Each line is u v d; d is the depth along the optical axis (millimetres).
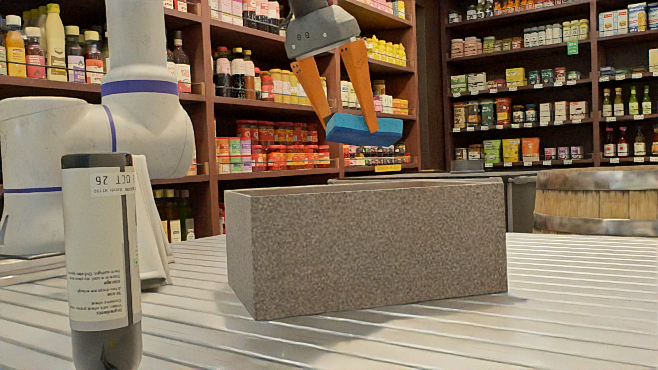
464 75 5125
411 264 774
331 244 741
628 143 4753
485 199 803
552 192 1794
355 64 799
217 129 2914
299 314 733
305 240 732
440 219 783
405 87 3868
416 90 3840
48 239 1079
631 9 4397
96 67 1948
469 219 796
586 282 857
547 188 1818
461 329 648
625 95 4746
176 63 2256
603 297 764
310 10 811
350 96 3292
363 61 808
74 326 318
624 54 4735
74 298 317
